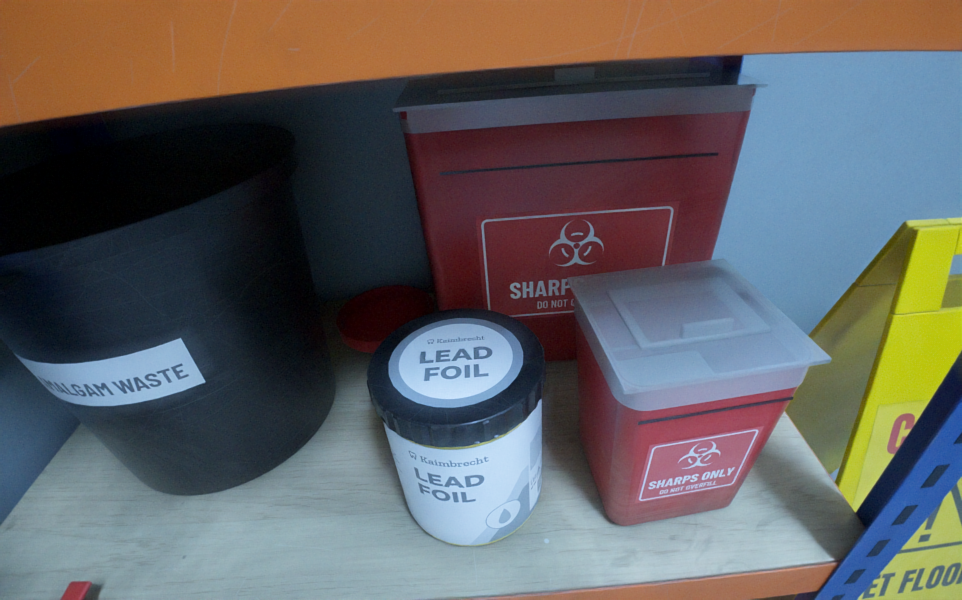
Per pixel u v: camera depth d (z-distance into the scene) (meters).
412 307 0.534
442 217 0.381
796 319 0.683
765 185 0.561
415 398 0.273
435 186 0.365
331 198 0.549
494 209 0.378
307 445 0.417
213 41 0.119
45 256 0.225
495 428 0.266
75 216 0.254
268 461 0.388
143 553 0.341
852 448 0.441
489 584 0.311
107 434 0.329
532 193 0.372
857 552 0.291
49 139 0.464
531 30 0.122
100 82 0.123
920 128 0.525
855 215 0.588
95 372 0.284
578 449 0.396
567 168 0.361
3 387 0.401
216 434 0.345
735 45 0.125
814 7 0.120
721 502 0.331
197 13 0.115
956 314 0.394
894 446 0.441
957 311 0.394
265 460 0.385
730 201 0.572
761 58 0.479
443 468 0.280
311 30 0.119
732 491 0.323
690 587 0.310
